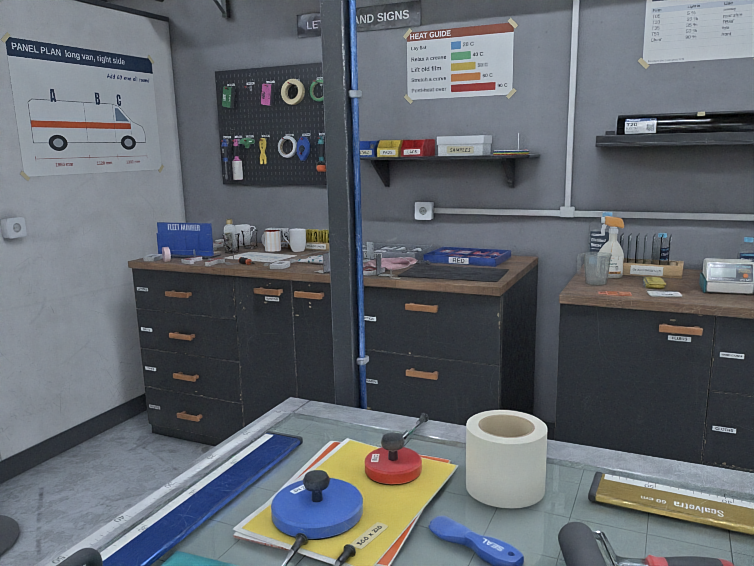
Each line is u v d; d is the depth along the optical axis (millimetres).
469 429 934
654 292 2249
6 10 2682
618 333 2238
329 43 1236
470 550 834
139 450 3095
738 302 2111
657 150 2648
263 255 3128
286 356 2802
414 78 3011
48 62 2875
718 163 2566
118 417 3391
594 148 2748
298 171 3358
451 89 2950
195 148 3624
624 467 1018
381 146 2987
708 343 2123
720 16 2460
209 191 3645
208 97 3516
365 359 1374
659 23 2550
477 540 811
